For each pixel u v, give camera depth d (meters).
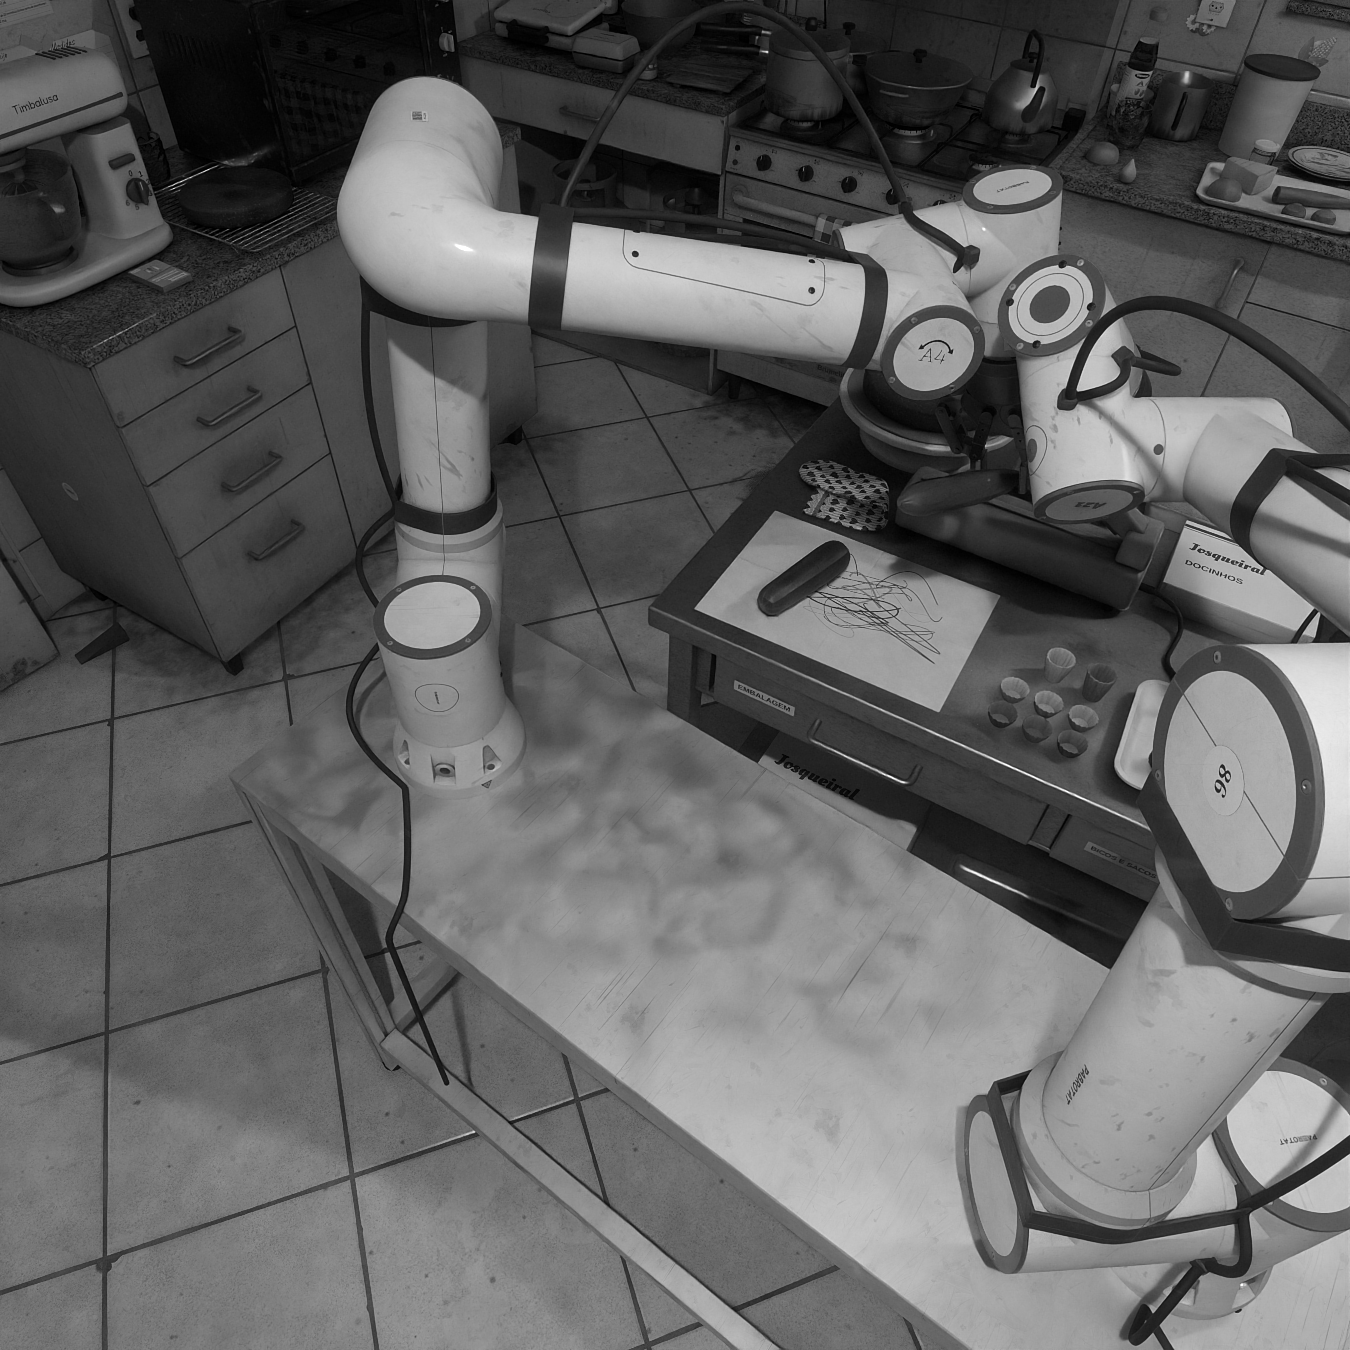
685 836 1.074
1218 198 2.161
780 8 2.850
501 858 1.050
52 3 1.905
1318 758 0.368
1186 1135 0.562
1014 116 2.450
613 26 2.940
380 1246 1.555
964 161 2.445
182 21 1.902
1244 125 2.293
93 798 2.099
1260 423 0.703
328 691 2.315
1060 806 1.138
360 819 1.077
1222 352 2.329
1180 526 1.414
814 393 2.942
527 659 1.240
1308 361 2.243
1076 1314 0.784
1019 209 0.791
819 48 0.765
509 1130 1.547
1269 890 0.394
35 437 1.987
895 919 1.015
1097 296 0.724
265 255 1.878
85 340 1.663
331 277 2.044
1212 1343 0.772
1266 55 2.285
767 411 3.128
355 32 2.009
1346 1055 1.537
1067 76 2.590
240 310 1.885
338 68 2.010
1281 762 0.386
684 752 1.150
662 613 1.293
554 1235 1.574
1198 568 1.315
